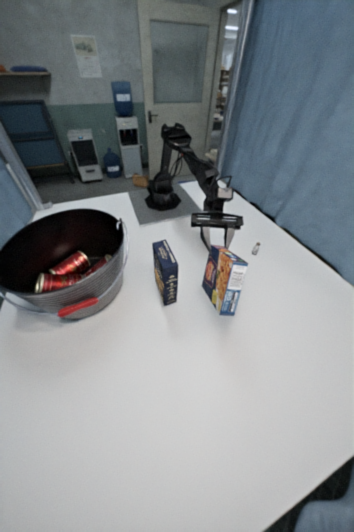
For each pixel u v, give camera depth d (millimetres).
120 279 595
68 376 451
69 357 482
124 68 2536
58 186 2947
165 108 2517
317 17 589
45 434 376
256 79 862
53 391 429
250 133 979
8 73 2003
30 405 410
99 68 2447
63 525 296
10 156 817
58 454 356
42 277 502
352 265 643
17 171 859
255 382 444
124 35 2330
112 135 3012
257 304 599
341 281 668
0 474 335
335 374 456
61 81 2401
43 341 511
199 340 516
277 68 755
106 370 462
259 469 342
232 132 1117
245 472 340
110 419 394
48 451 358
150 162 2939
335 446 364
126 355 487
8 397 419
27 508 308
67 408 407
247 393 429
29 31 2048
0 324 544
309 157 713
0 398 418
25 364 469
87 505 312
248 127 982
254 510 308
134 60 2518
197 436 376
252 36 835
